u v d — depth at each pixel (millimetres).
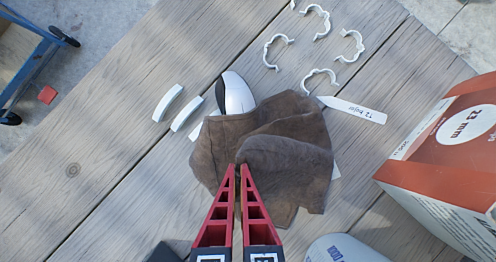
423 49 315
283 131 290
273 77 314
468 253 250
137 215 307
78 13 1183
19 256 304
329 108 312
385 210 307
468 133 224
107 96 312
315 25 316
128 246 305
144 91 313
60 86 1169
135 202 307
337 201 308
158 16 317
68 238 306
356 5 318
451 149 227
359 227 306
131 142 310
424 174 233
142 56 314
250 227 123
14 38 974
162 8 317
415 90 313
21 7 1183
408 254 305
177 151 310
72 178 308
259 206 134
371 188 308
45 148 310
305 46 315
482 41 1180
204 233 116
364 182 309
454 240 247
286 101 306
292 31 316
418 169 246
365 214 309
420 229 306
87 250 305
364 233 306
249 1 318
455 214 195
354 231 306
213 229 122
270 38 316
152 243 305
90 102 312
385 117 310
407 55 315
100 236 306
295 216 307
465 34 1181
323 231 306
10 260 304
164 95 313
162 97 312
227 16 317
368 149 310
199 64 314
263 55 304
